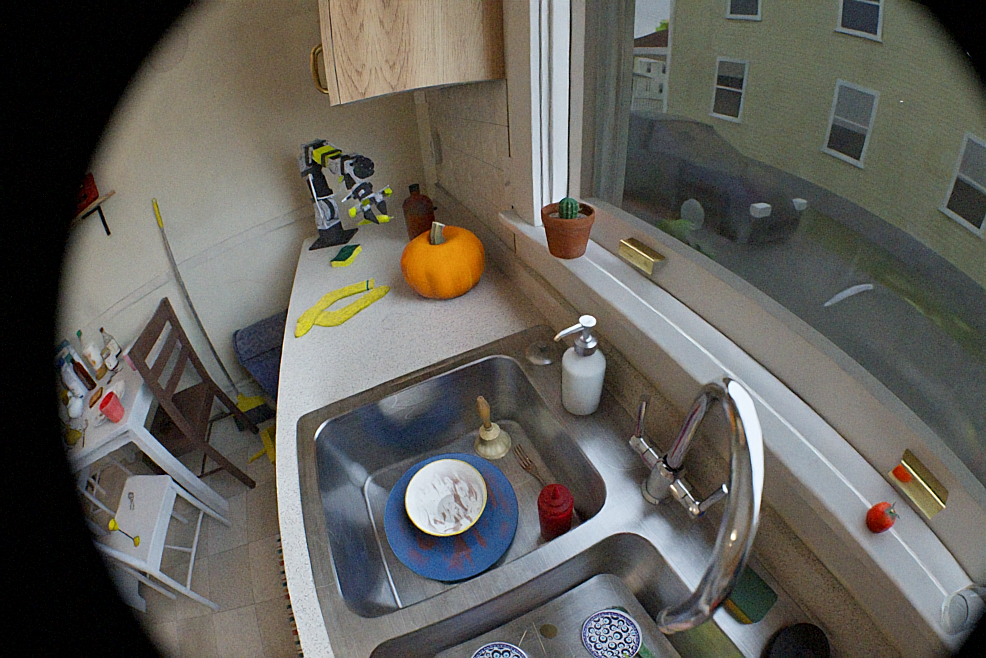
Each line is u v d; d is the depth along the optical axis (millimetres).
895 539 202
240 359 1301
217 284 1239
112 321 849
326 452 537
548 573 386
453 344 700
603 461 505
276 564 1005
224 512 1106
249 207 1164
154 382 734
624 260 567
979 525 140
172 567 797
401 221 1227
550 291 717
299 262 1025
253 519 1131
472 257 771
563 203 522
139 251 847
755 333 384
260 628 773
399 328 739
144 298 964
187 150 808
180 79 591
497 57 533
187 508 1061
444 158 1142
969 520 153
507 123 630
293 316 783
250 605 831
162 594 667
